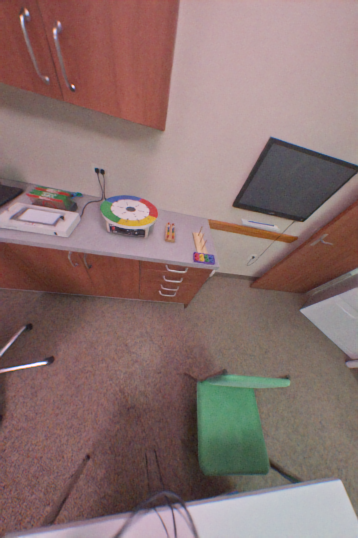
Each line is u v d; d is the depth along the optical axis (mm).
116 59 515
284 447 1193
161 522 483
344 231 1324
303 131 885
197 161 1007
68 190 1161
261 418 1274
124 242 955
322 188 1108
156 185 1134
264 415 1292
